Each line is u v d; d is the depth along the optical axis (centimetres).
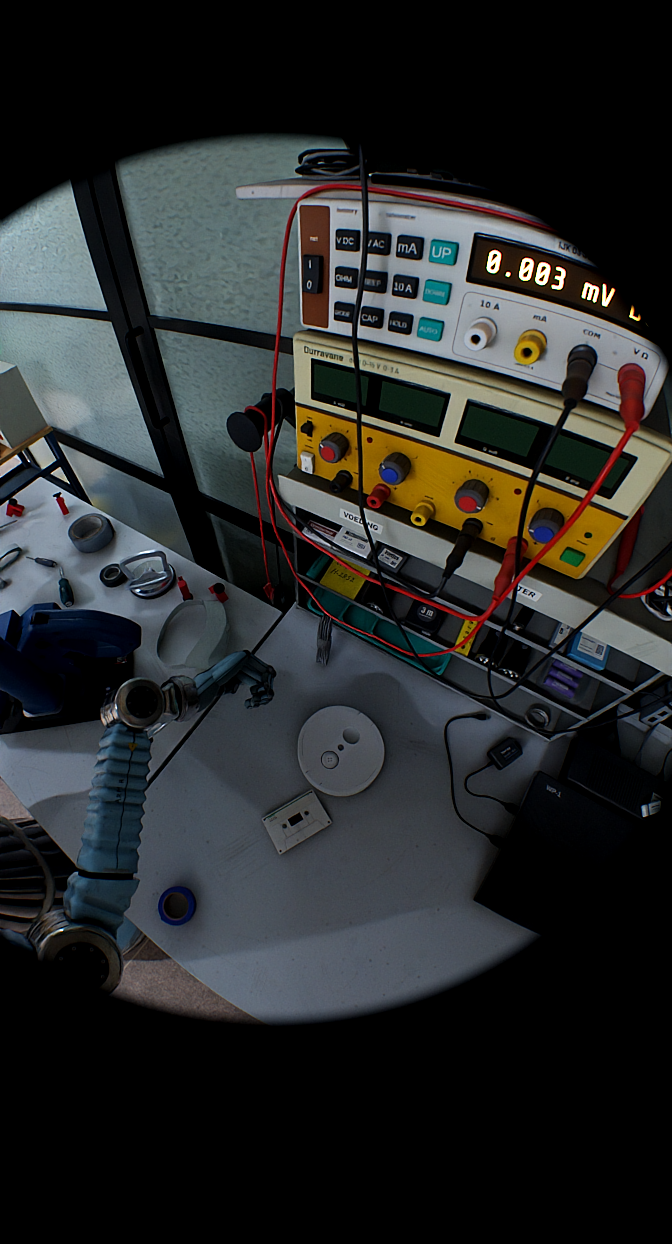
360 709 74.8
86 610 68.3
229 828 63.9
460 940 50.8
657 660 25.4
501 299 18.2
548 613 29.3
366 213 17.3
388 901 55.6
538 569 29.7
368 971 49.7
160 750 72.6
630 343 15.6
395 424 27.8
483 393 22.5
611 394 18.0
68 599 91.4
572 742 65.8
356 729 68.4
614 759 60.8
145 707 48.2
